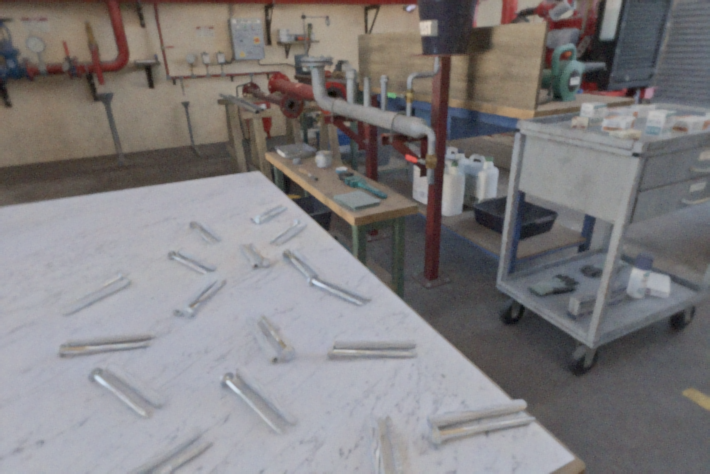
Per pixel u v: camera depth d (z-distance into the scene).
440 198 2.036
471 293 2.106
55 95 4.681
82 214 0.966
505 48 1.711
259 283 0.665
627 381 1.544
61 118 4.779
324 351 0.515
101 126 4.969
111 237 0.844
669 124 1.328
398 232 1.685
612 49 3.522
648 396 1.478
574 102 1.830
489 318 1.914
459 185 2.424
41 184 4.031
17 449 0.399
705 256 2.391
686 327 1.819
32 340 0.549
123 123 5.053
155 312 0.600
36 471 0.378
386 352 0.499
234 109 3.577
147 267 0.724
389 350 0.513
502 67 1.744
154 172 4.315
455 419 0.407
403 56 2.350
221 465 0.378
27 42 4.237
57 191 3.817
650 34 3.638
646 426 1.365
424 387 0.457
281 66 5.585
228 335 0.548
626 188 1.232
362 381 0.467
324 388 0.459
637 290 1.670
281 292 0.640
